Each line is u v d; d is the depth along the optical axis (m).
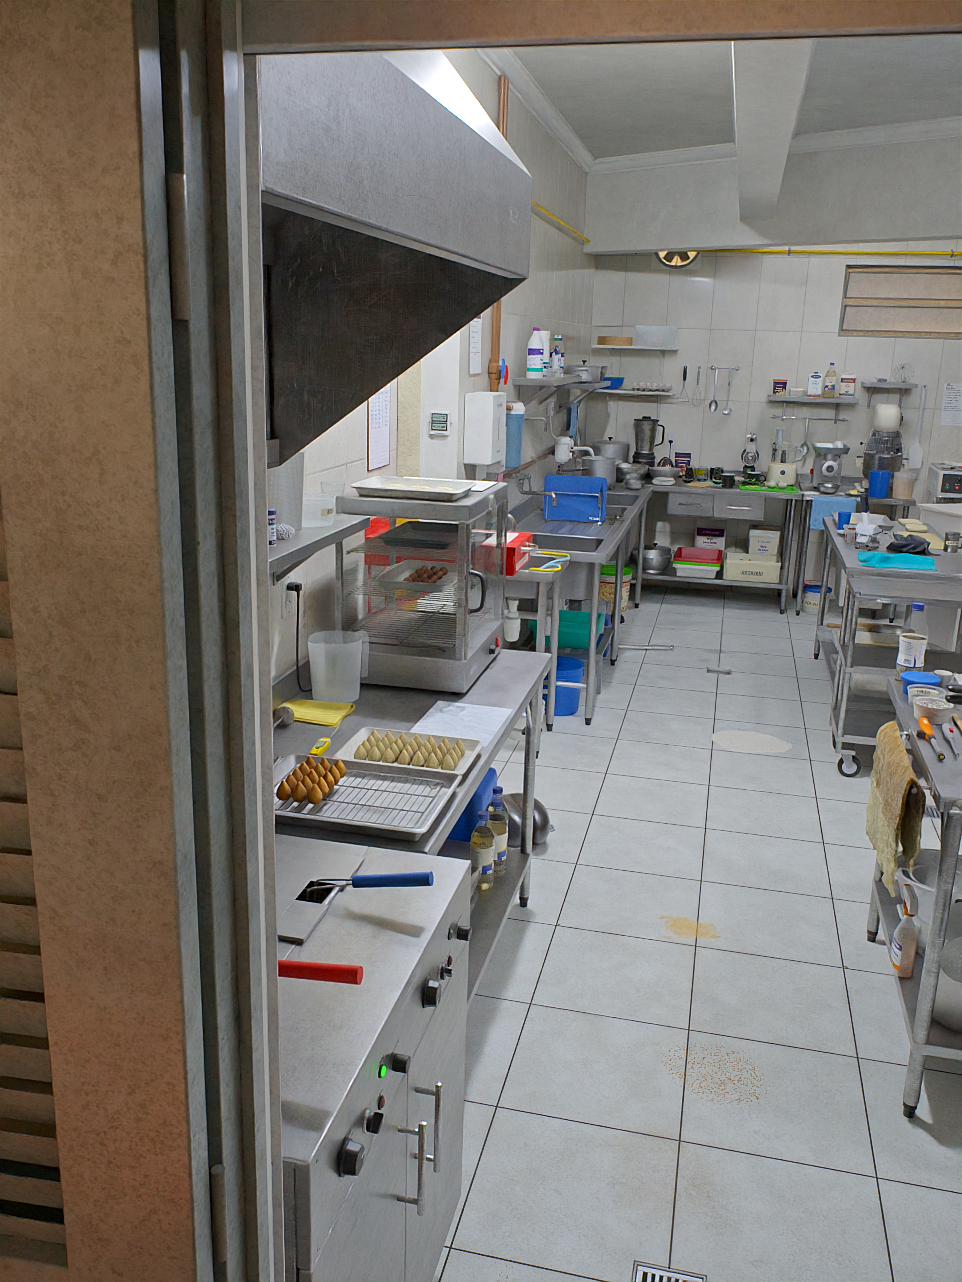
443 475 4.632
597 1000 3.137
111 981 0.818
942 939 2.553
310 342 2.076
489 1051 2.897
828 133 6.095
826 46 4.402
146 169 0.665
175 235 0.702
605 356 8.277
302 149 0.946
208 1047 0.879
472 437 4.668
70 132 0.661
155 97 0.669
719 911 3.654
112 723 0.761
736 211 6.643
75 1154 0.867
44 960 0.823
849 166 6.110
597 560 5.153
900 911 3.048
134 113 0.652
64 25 0.645
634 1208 2.383
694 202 6.835
